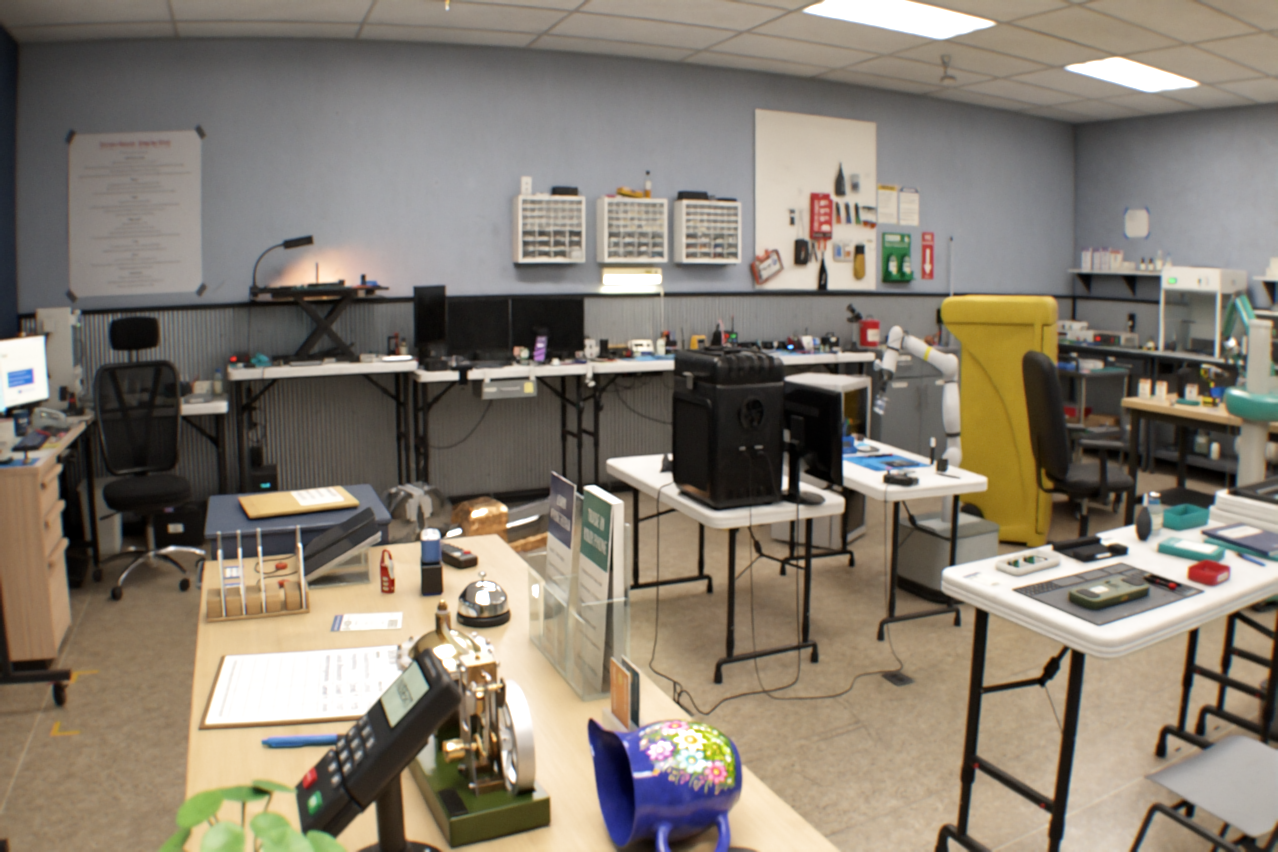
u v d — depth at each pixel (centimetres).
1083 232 883.2
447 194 641.4
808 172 754.5
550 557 135.0
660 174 704.3
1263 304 693.6
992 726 328.1
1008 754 306.5
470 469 664.9
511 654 131.7
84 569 479.5
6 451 377.4
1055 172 876.0
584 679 123.5
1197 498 554.3
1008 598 219.6
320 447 620.9
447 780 91.1
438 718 75.4
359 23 563.9
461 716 90.9
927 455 763.3
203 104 568.6
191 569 508.7
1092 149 863.3
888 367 478.5
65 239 540.4
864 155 775.7
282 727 106.8
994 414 556.7
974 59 648.5
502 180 656.1
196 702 111.5
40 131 526.1
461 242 648.7
